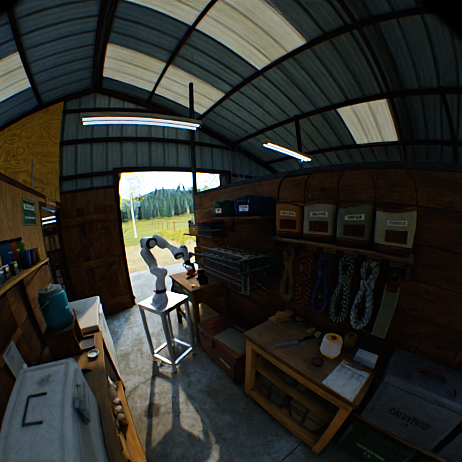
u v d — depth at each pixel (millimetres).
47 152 2135
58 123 2062
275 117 2959
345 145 2977
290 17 812
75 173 2631
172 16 972
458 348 485
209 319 2388
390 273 789
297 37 1079
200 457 1035
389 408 601
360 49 869
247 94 2463
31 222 1326
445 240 561
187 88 2500
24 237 1161
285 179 1456
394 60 730
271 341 1336
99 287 3134
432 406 390
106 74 1956
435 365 539
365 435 759
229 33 1238
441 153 1548
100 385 907
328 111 2260
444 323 589
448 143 1205
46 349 1134
